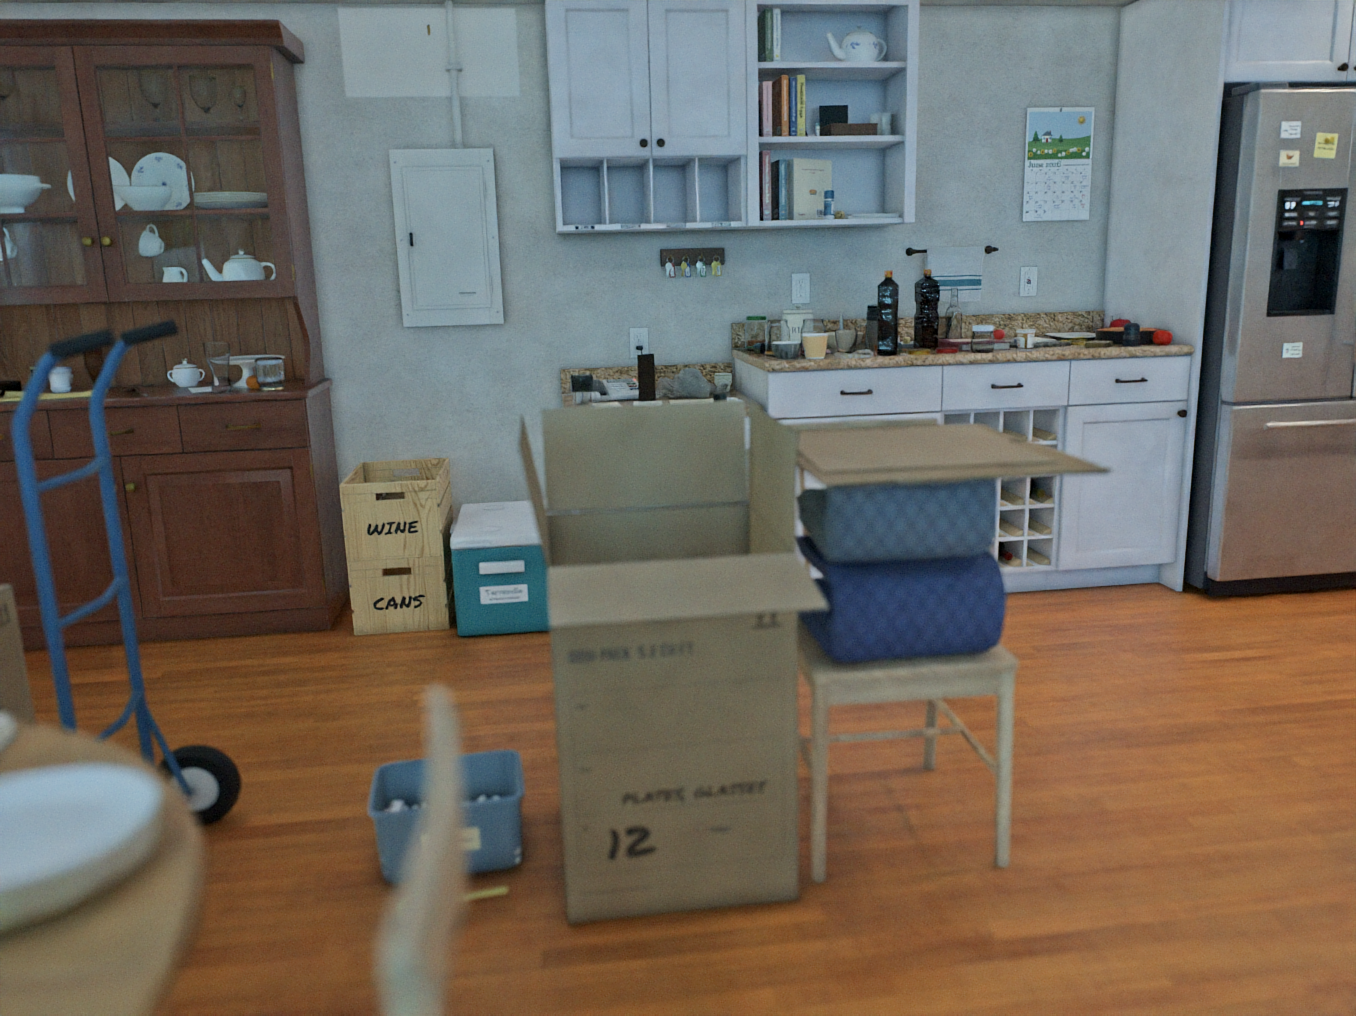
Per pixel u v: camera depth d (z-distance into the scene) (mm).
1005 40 4073
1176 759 2638
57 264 3783
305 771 2701
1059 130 4165
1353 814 2359
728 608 1729
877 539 2025
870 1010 1784
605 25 3576
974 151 4149
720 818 2036
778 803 2045
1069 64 4125
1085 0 3991
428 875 647
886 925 2011
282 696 3188
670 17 3598
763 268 4137
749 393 3931
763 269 4138
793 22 3946
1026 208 4213
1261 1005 1771
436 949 646
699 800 2022
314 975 1912
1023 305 4310
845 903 2083
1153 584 4035
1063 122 4161
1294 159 3469
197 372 3832
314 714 3051
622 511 2347
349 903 2129
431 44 3807
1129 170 4106
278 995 1862
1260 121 3431
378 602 3697
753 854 2061
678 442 2353
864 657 2078
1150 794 2471
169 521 3618
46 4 3620
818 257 4157
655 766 1994
